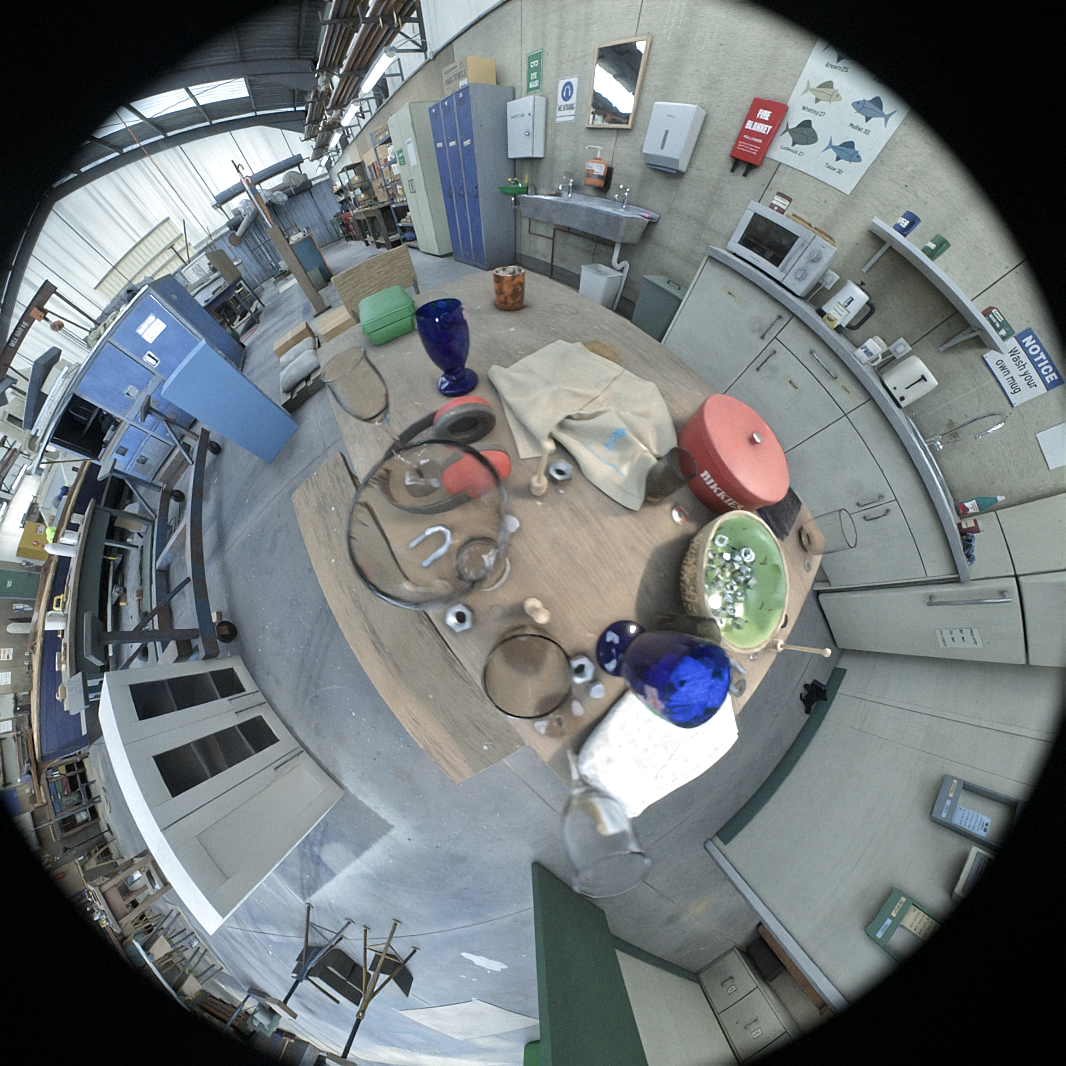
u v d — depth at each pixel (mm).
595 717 244
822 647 825
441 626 277
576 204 783
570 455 335
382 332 398
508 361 391
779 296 412
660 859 546
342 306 1277
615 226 785
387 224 2767
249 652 884
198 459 1013
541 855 617
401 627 540
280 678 860
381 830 638
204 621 710
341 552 590
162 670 382
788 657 842
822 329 351
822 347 401
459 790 748
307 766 679
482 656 267
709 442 251
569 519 310
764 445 246
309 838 549
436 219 1577
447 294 491
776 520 293
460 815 701
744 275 465
